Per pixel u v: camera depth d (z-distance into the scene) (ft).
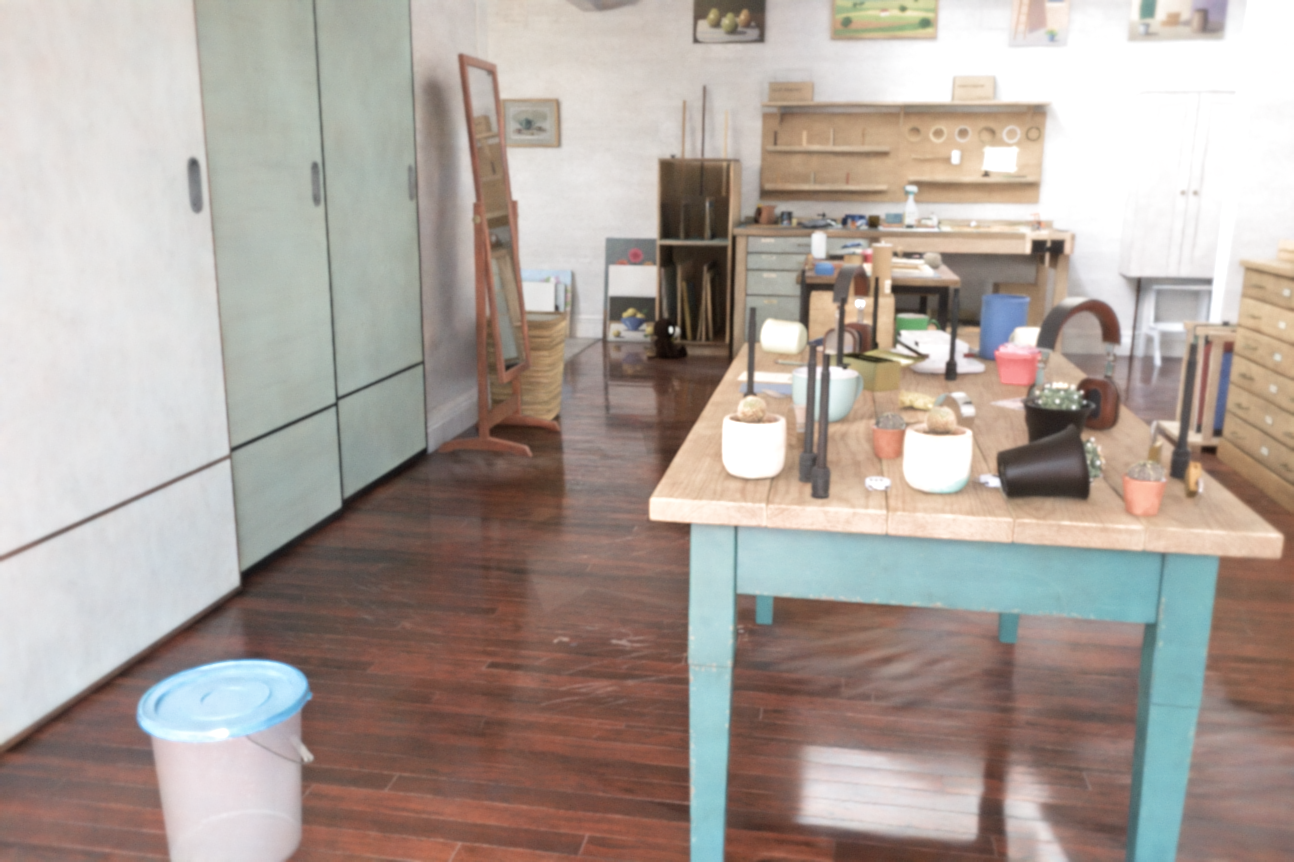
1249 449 14.753
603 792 7.134
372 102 13.338
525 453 15.621
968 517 4.740
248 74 10.381
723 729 5.381
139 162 8.682
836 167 25.394
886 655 9.217
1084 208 24.728
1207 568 4.803
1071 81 24.211
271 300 10.983
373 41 13.290
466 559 11.431
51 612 7.939
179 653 9.151
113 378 8.489
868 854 6.509
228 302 10.216
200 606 9.812
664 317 24.842
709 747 5.418
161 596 9.232
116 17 8.341
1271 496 13.900
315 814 6.869
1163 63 23.827
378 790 7.140
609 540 12.062
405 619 9.878
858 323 8.690
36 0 7.526
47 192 7.704
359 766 7.426
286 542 11.516
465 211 17.008
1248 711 8.316
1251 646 9.474
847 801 7.058
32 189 7.562
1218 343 15.822
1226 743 7.841
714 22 25.153
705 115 25.702
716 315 26.556
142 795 7.070
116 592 8.648
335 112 12.390
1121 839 6.688
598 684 8.644
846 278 8.293
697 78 25.552
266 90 10.713
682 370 22.709
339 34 12.404
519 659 9.079
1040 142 24.532
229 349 10.269
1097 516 4.757
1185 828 6.809
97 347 8.291
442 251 16.108
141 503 8.905
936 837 6.684
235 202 10.257
